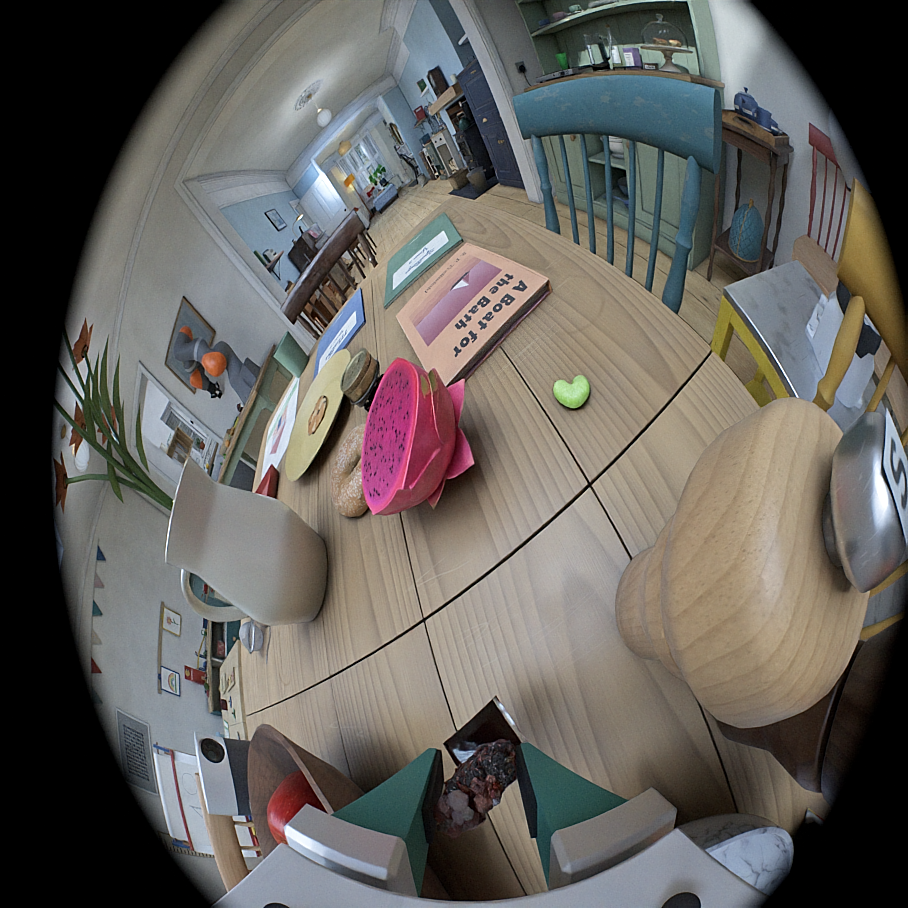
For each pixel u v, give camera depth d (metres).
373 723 0.161
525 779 0.054
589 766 0.097
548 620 0.143
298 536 0.216
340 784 0.088
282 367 1.631
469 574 0.177
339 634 0.211
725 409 0.127
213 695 1.173
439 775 0.061
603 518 0.150
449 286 0.313
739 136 0.262
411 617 0.184
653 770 0.079
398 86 3.177
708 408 0.135
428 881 0.058
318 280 0.778
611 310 0.202
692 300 0.916
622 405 0.169
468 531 0.190
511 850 0.086
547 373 0.208
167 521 1.375
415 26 1.118
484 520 0.187
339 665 0.197
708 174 0.582
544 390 0.204
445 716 0.144
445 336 0.270
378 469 0.174
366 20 0.842
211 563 0.125
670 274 0.273
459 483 0.209
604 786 0.088
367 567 0.223
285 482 0.401
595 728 0.106
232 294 1.112
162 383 0.891
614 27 0.419
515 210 2.005
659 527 0.131
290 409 0.542
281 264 2.435
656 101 0.132
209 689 1.051
